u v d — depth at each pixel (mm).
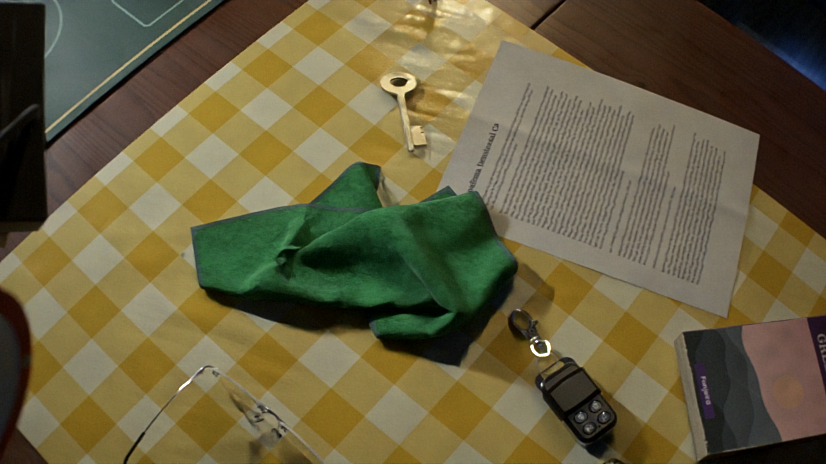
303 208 744
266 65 823
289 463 645
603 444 664
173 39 834
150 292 705
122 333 686
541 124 805
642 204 770
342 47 837
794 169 803
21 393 281
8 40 410
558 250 743
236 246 726
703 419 652
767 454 664
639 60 855
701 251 751
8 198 396
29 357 281
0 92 403
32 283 701
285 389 673
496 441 662
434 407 673
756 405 659
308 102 804
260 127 788
